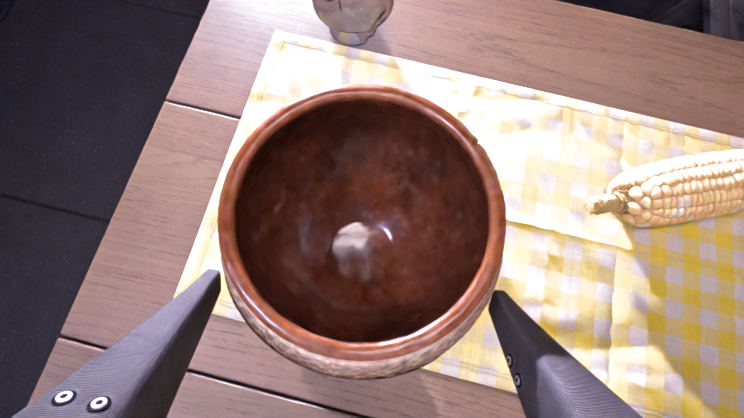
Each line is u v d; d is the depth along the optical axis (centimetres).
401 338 9.8
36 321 99.7
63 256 104.5
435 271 14.6
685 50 37.1
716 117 35.2
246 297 10.0
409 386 28.1
